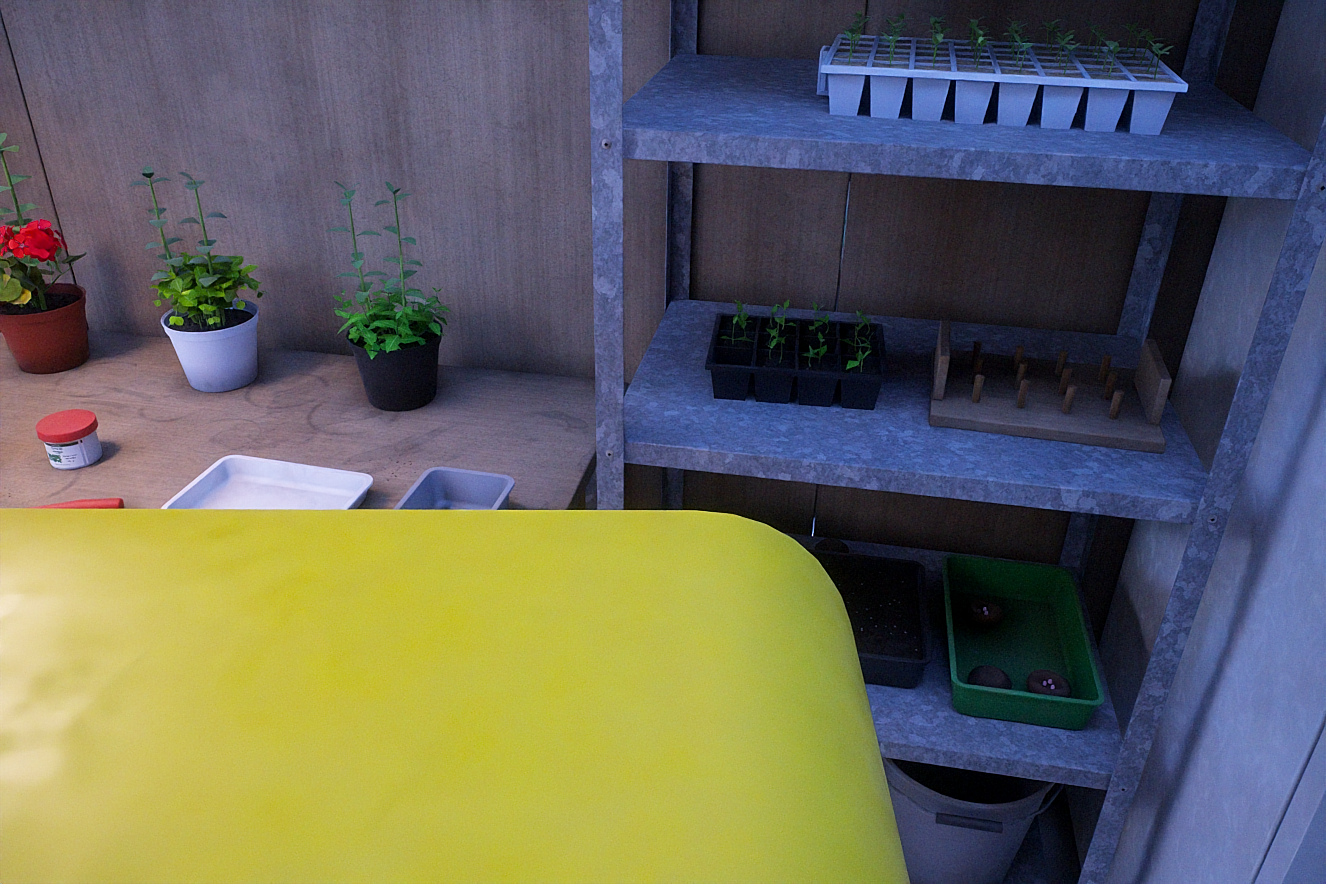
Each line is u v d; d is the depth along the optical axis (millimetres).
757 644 344
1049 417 1219
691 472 1739
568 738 304
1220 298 1348
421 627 348
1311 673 1003
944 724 1361
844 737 329
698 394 1294
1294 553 1065
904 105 1127
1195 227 1402
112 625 350
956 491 1141
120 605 359
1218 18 1268
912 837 1551
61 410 1551
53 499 1340
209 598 362
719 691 322
